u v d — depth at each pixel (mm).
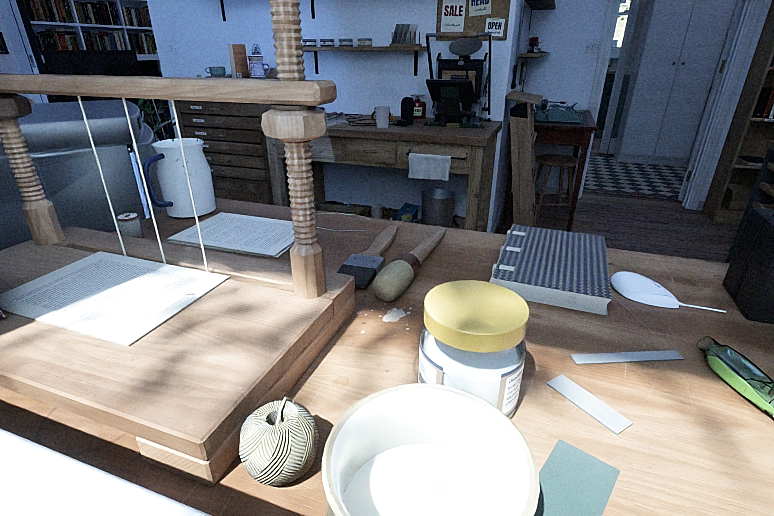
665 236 3035
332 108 2918
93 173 1507
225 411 308
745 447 334
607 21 3229
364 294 546
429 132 2215
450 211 2531
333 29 2702
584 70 3420
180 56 3162
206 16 2962
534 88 3594
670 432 348
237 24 2908
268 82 362
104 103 1903
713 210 3282
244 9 2848
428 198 2493
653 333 469
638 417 362
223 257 537
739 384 382
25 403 378
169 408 310
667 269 606
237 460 325
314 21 2722
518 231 676
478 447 275
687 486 305
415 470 276
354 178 3077
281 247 665
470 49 2327
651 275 590
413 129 2301
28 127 1383
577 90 3492
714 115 3250
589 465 319
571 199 3209
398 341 457
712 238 3001
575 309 513
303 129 362
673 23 4361
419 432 290
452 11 2418
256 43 2916
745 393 377
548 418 361
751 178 3307
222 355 364
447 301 344
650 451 331
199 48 3081
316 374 411
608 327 479
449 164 2162
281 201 2670
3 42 3691
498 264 569
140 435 308
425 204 2529
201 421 299
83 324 402
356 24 2641
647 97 4690
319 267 438
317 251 431
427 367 343
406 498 259
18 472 179
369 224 766
